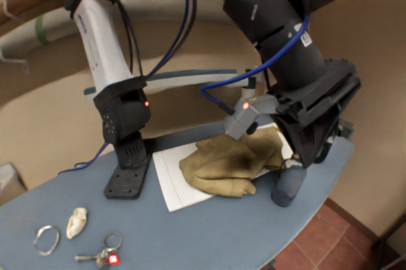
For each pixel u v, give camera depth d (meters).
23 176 0.332
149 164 0.301
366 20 0.339
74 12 0.131
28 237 0.103
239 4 0.084
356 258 0.484
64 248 0.117
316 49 0.088
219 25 0.505
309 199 0.192
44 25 0.162
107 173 0.273
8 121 0.238
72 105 0.385
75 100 0.384
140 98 0.229
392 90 0.370
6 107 0.218
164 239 0.159
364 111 0.607
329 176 0.228
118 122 0.203
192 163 0.289
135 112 0.218
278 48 0.096
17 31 0.113
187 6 0.135
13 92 0.223
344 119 0.772
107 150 0.520
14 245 0.074
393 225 0.361
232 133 0.137
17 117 0.263
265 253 0.134
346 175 0.816
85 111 0.419
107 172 0.276
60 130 0.389
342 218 0.836
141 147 0.271
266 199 0.208
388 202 0.447
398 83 0.314
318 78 0.096
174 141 0.386
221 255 0.139
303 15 0.081
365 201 0.644
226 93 0.677
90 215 0.178
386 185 0.480
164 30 0.429
